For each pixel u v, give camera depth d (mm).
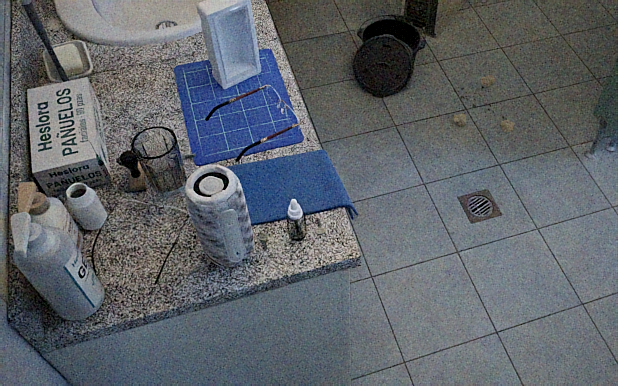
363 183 2219
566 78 2599
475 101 2496
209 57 1277
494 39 2741
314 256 1072
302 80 2535
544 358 1837
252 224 1103
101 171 1126
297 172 1178
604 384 1794
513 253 2059
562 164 2306
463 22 2806
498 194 2209
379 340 1854
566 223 2142
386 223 2116
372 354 1827
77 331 974
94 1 1509
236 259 1022
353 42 2694
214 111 1247
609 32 2799
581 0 2940
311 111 2429
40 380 957
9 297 907
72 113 1161
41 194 957
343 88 2515
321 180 1167
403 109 2454
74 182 1122
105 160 1148
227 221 934
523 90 2545
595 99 2527
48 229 882
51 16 1445
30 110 1161
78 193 1070
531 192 2220
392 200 2176
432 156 2308
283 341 1237
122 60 1361
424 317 1906
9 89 1171
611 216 2167
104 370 1086
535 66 2639
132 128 1240
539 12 2871
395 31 2667
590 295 1972
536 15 2857
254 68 1328
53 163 1086
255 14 1476
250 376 1315
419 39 2568
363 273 1993
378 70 2472
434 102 2484
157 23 1648
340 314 1229
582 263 2044
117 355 1061
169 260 1058
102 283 1026
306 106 2447
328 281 1108
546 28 2800
